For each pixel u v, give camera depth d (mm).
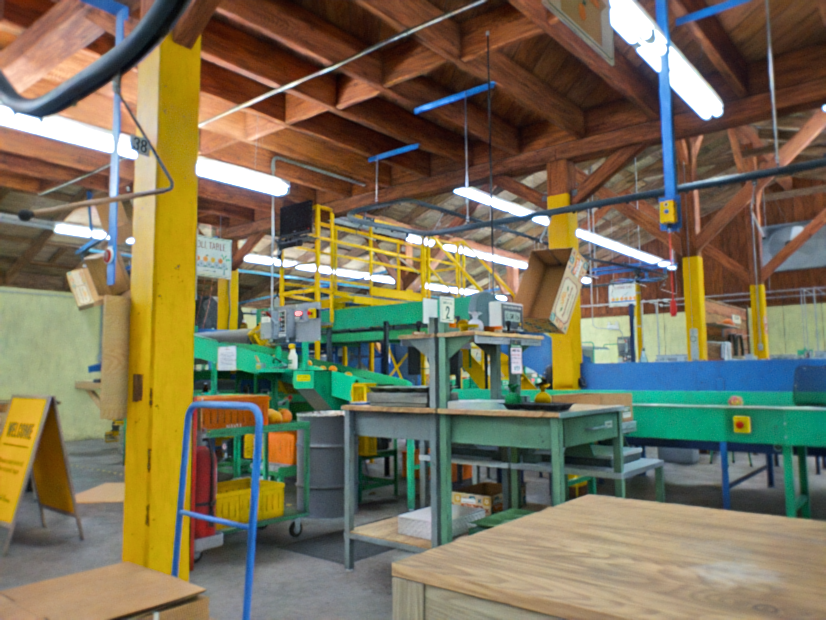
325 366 6195
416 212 11449
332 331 7316
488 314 3593
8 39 4038
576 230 5567
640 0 3860
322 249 11738
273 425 4005
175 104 2684
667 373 4977
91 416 10742
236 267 8568
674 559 991
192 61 2761
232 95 4674
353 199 7105
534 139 5729
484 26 3956
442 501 3050
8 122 3603
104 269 8348
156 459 2512
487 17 3946
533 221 13624
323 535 4155
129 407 2608
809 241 14103
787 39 4334
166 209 2619
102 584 2046
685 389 4885
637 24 2985
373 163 6591
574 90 5083
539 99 4844
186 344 2645
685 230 8401
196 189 2732
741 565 957
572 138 5496
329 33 4046
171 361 2589
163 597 1924
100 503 5310
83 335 10735
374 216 10874
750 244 11251
